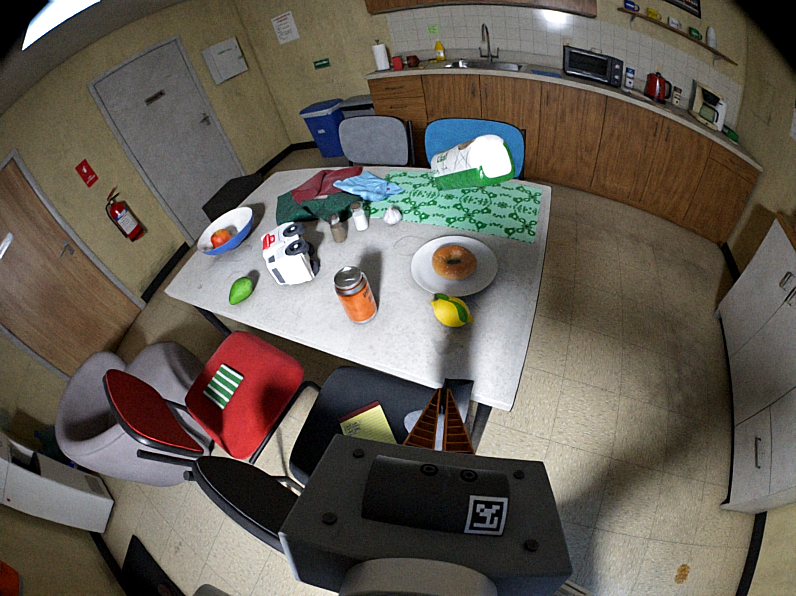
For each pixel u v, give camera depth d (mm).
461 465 154
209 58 1578
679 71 780
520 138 942
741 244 1089
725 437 853
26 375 1127
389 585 83
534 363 1303
